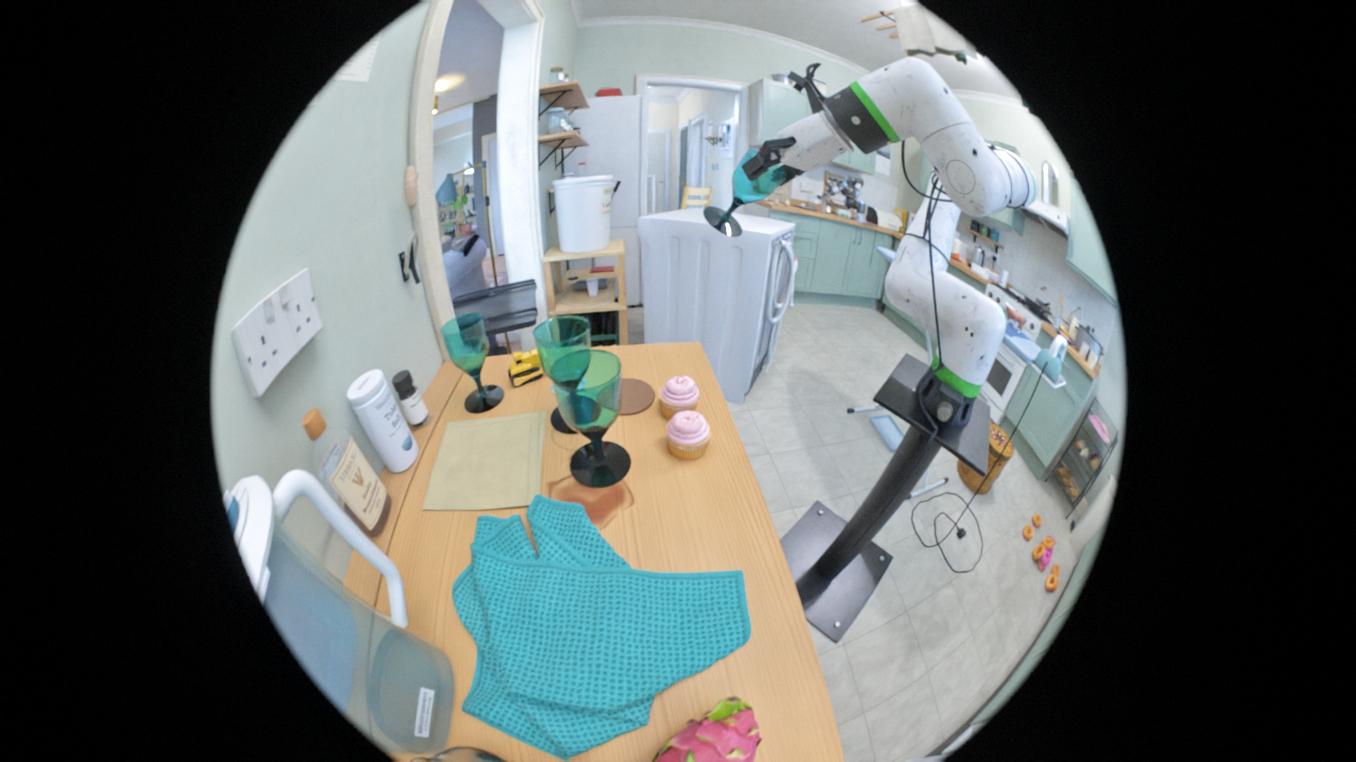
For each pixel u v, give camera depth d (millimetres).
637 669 208
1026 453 1212
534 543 333
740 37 1644
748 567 320
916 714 396
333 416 274
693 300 1554
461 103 2785
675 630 257
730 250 1329
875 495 715
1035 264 1147
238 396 85
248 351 93
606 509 380
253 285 93
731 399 1744
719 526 364
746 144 2406
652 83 1981
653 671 210
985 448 416
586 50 1641
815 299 2936
